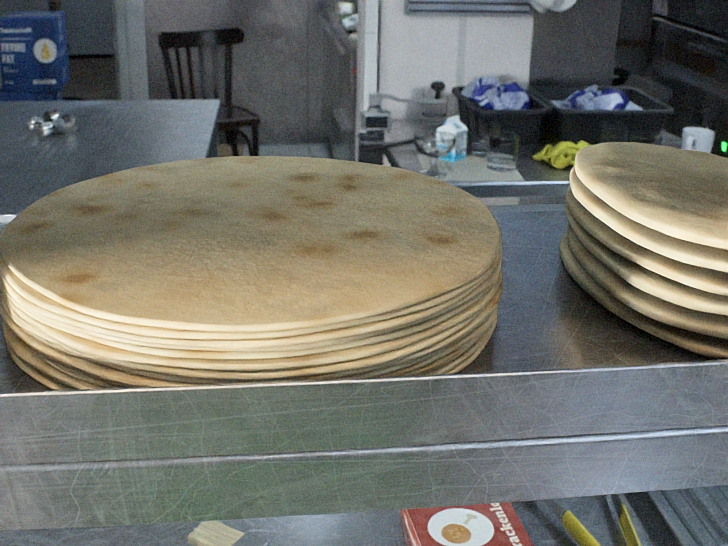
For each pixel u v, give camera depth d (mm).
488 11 2954
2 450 345
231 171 557
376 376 388
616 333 467
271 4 5755
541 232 604
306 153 5892
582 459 383
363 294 393
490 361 437
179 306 377
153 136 2916
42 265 414
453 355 417
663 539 999
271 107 5999
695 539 973
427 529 902
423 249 443
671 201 461
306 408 356
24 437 344
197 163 572
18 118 3119
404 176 554
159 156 2703
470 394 363
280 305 381
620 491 392
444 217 487
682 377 374
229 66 4979
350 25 4631
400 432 366
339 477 370
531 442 377
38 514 358
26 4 6217
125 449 352
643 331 470
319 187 530
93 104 3331
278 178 545
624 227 467
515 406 368
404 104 3053
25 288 398
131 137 2901
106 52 9003
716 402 381
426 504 380
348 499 374
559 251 567
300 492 370
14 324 417
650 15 3915
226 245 442
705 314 442
